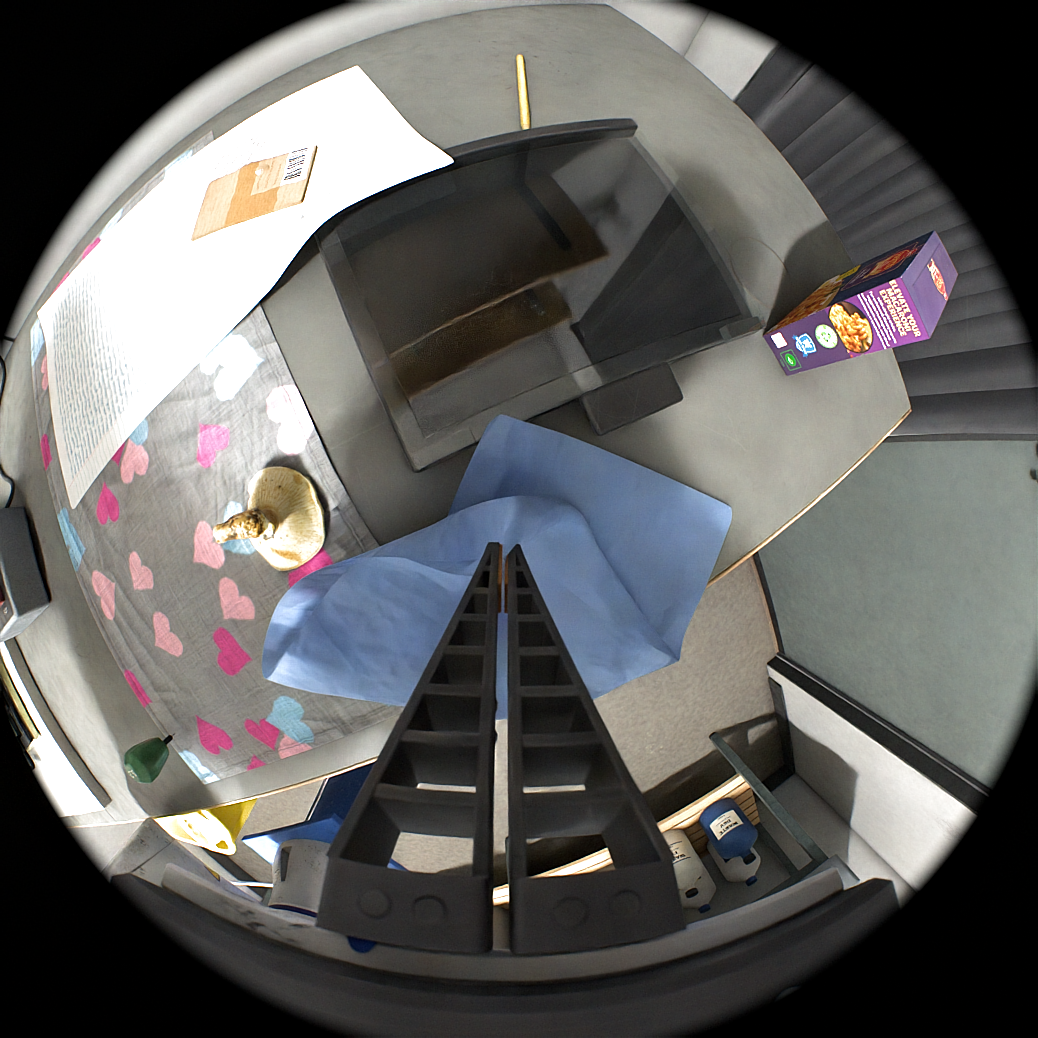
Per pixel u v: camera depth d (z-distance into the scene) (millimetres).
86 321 165
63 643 197
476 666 83
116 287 166
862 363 237
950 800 342
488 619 92
